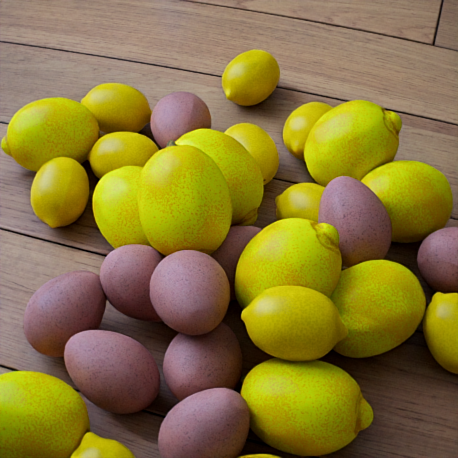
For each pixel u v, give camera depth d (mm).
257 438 621
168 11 1000
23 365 668
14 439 559
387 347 633
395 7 1000
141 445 618
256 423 581
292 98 883
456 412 628
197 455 560
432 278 675
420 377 652
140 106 818
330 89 892
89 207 783
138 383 602
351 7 1000
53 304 636
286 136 792
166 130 781
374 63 923
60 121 765
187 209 628
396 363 661
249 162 711
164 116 786
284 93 889
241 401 572
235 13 994
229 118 863
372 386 648
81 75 920
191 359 603
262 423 576
